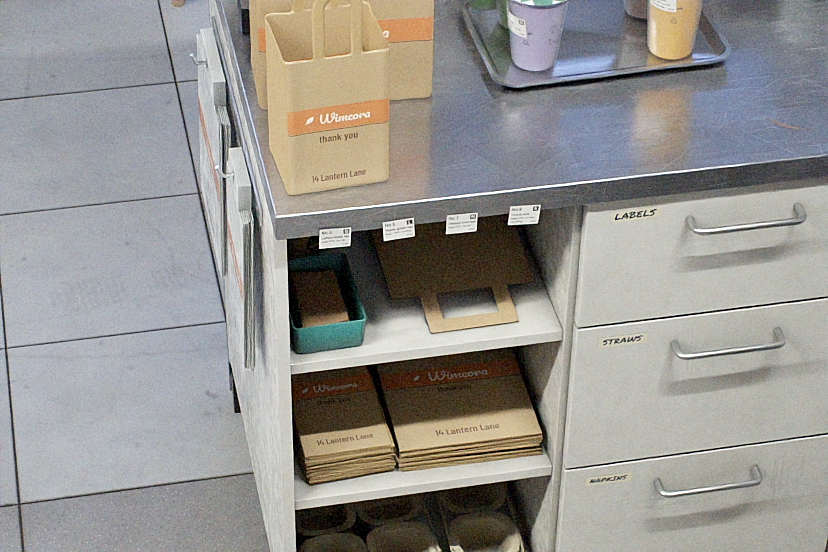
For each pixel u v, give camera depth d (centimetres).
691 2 281.5
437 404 306.9
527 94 281.8
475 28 293.0
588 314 282.3
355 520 324.0
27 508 344.8
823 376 299.4
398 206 262.6
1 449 355.5
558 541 310.3
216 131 298.5
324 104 255.9
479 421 304.2
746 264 282.6
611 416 295.6
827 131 276.1
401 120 276.5
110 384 368.7
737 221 277.4
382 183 265.6
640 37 292.8
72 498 346.8
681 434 300.8
